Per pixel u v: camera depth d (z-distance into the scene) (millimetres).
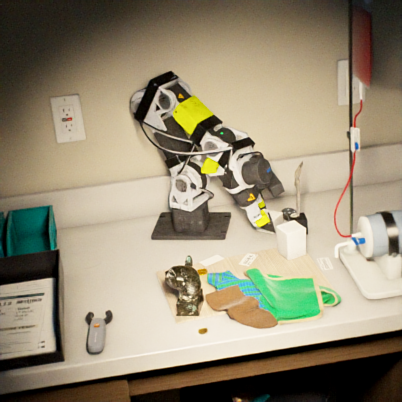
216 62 2015
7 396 1641
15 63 1944
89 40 1948
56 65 1961
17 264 1882
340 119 2127
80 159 2067
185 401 2036
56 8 1906
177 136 1909
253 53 2020
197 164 1983
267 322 1665
